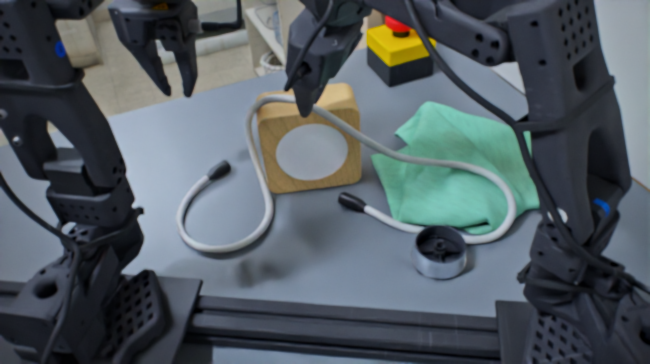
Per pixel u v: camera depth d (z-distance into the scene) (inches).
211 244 21.16
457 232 19.72
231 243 21.14
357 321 17.08
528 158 11.93
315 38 15.53
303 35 16.39
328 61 16.49
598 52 11.82
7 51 12.42
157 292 17.19
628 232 20.42
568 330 15.28
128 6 18.24
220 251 20.63
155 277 17.64
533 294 15.28
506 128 24.69
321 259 20.30
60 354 16.05
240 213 22.31
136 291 17.23
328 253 20.50
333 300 18.94
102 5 115.69
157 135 26.56
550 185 12.04
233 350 17.73
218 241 21.26
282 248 20.81
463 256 19.05
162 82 20.67
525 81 11.59
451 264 18.82
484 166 22.18
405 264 19.91
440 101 27.31
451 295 18.81
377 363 17.11
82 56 101.85
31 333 14.08
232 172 24.22
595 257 13.82
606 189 12.99
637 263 19.36
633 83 21.08
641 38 20.14
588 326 13.99
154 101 93.03
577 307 14.61
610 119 12.46
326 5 15.26
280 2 69.92
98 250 16.12
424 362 16.89
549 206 12.04
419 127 24.25
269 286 19.53
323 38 16.47
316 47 16.20
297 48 16.21
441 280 19.30
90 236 15.72
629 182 13.38
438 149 22.99
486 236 20.22
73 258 15.54
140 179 24.23
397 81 28.37
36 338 14.23
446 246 20.03
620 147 12.90
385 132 25.72
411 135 24.84
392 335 16.45
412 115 26.58
